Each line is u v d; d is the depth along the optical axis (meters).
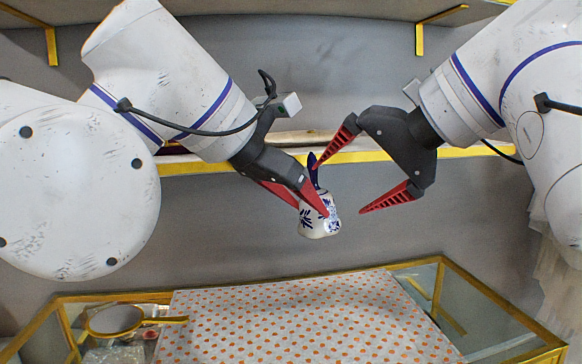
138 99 0.280
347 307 0.724
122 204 0.157
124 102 0.267
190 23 0.691
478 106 0.288
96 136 0.144
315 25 0.752
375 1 0.633
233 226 0.829
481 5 0.608
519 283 1.129
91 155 0.144
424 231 0.959
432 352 0.557
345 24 0.766
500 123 0.296
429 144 0.358
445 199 0.948
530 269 1.125
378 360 0.551
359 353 0.573
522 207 1.035
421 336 0.606
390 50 0.805
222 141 0.350
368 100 0.825
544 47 0.215
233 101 0.344
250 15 0.715
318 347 0.595
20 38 0.611
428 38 0.818
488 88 0.273
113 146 0.149
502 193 0.997
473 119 0.299
